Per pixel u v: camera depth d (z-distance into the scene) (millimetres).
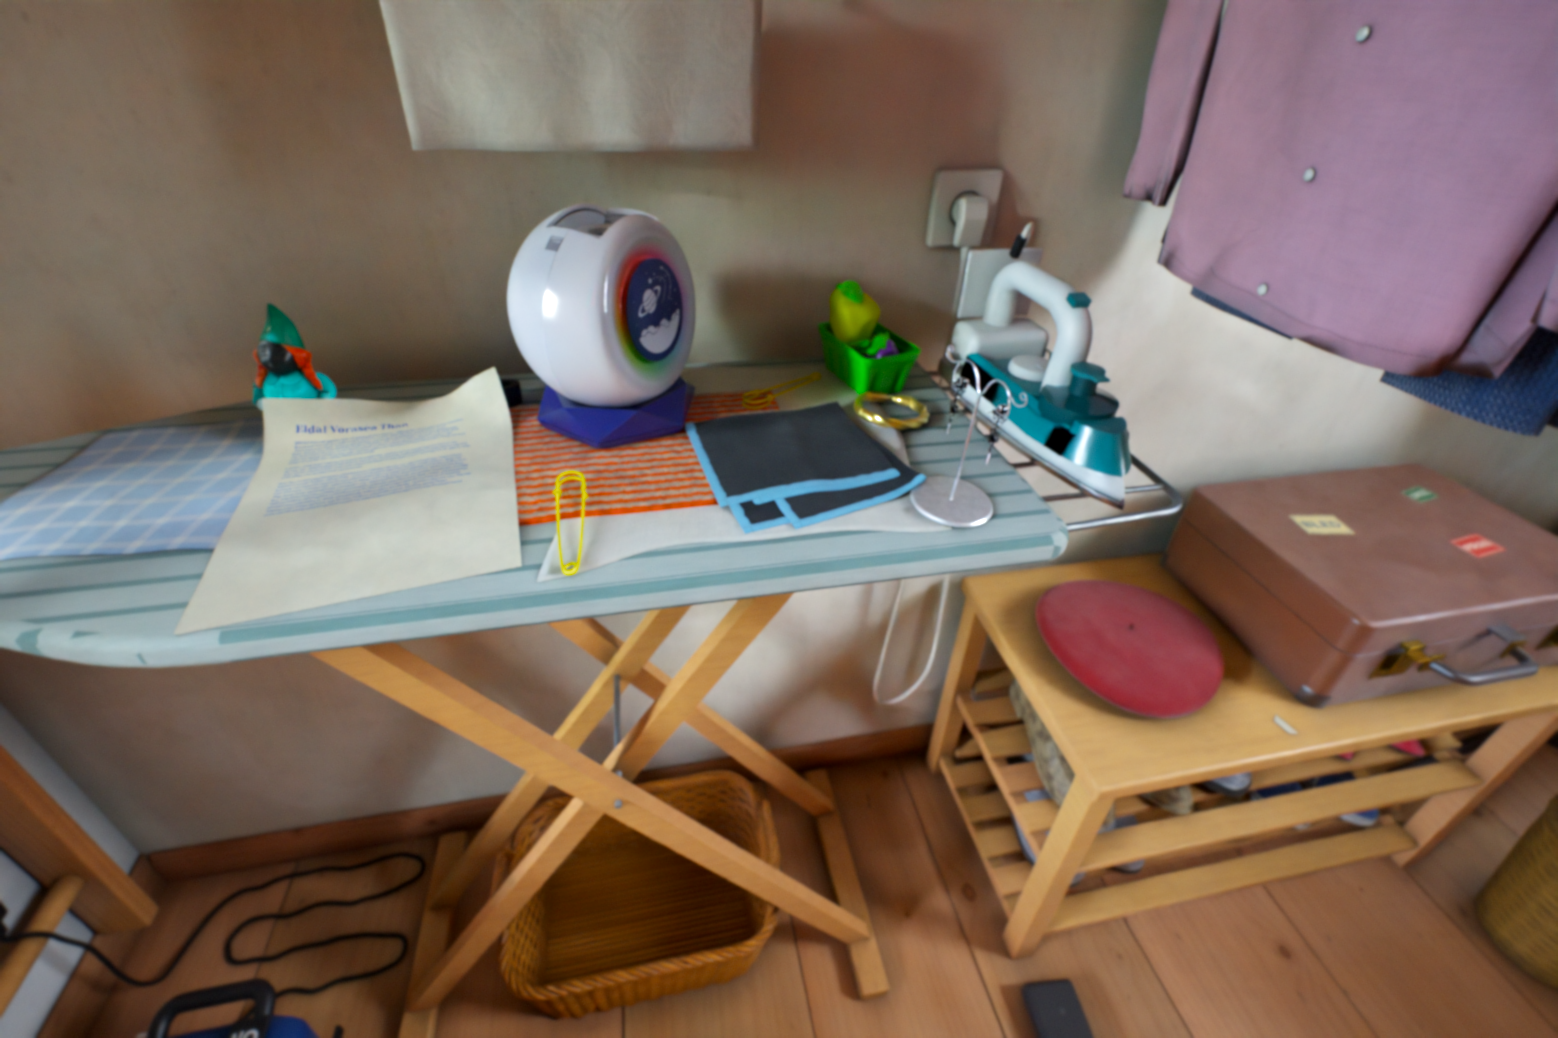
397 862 1161
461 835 1175
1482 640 876
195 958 1035
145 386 714
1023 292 698
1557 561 916
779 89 681
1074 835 863
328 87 608
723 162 708
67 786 975
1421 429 1156
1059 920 1044
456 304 731
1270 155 598
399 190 663
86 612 443
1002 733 1108
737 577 490
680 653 1091
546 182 685
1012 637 983
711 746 1239
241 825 1104
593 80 555
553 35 532
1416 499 1034
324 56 596
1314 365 1027
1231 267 642
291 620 441
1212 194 650
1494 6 426
